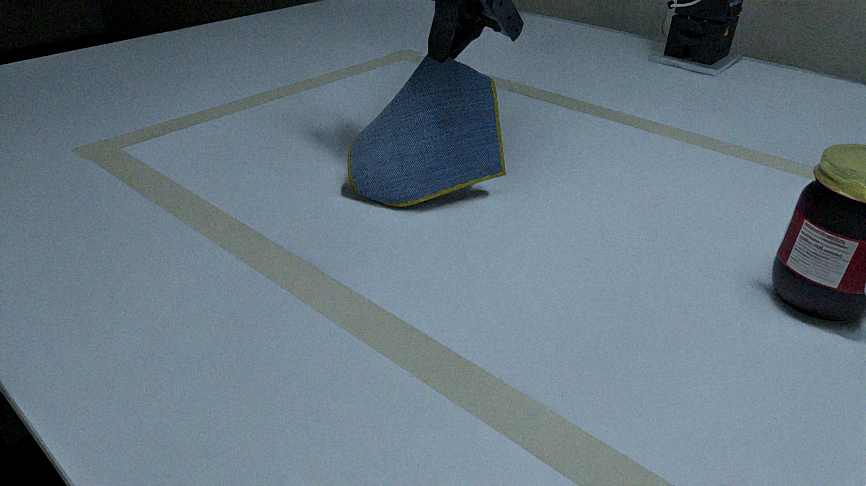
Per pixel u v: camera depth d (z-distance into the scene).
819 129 0.837
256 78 0.973
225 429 0.401
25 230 0.595
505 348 0.468
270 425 0.404
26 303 0.504
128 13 3.482
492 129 0.625
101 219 0.614
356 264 0.557
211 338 0.472
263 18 1.288
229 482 0.368
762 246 0.592
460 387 0.434
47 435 0.394
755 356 0.465
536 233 0.605
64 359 0.451
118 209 0.631
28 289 0.519
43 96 0.893
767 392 0.435
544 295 0.523
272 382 0.436
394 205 0.636
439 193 0.630
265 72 0.998
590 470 0.379
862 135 0.822
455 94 0.602
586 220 0.627
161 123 0.817
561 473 0.377
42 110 0.849
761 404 0.426
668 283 0.540
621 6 1.522
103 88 0.924
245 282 0.532
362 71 1.009
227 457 0.383
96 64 1.018
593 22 1.589
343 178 0.695
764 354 0.467
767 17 1.314
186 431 0.399
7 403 1.178
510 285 0.534
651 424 0.410
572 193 0.675
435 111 0.606
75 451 0.385
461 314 0.501
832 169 0.451
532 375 0.445
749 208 0.653
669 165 0.737
